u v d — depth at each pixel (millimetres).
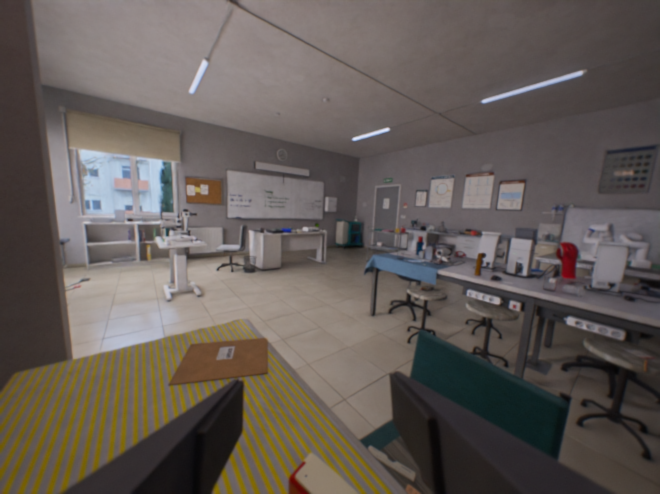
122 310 2838
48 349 979
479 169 5546
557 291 1742
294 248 5359
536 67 2993
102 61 3264
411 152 6892
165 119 5053
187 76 3555
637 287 1796
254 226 6538
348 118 4909
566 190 4437
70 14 2456
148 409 614
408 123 5042
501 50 2715
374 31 2511
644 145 3723
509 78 3255
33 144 882
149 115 4888
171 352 852
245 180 6207
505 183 5163
